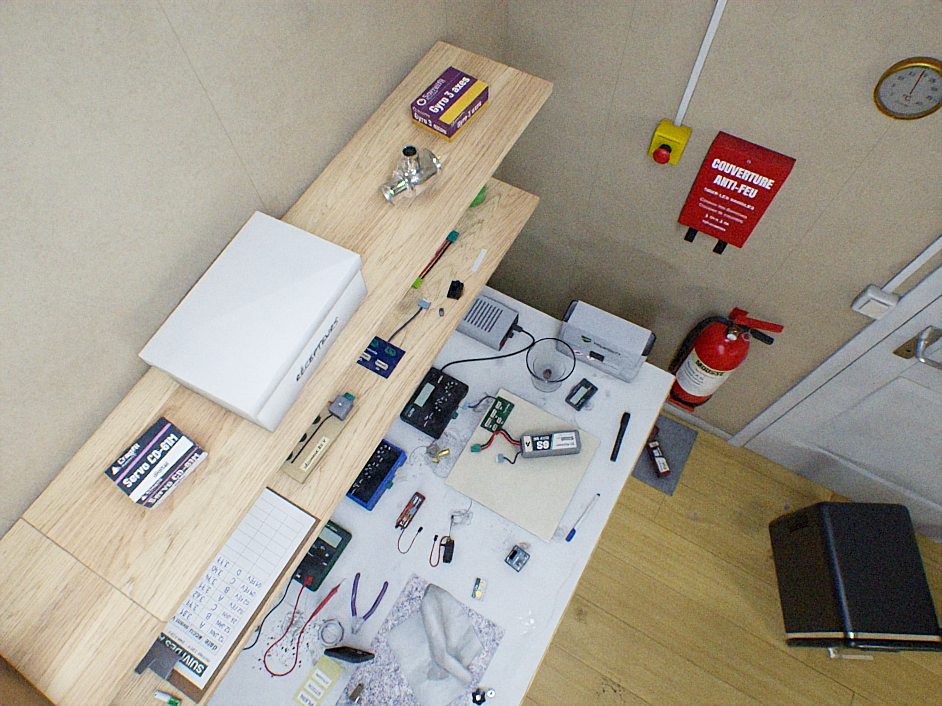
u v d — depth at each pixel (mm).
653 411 1588
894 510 1870
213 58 697
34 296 633
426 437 1571
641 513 2307
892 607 1750
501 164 1740
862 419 1865
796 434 2125
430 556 1441
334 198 940
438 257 1244
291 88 834
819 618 1858
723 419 2303
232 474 753
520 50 1391
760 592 2176
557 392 1618
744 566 2215
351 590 1413
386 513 1489
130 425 784
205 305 753
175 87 670
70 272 658
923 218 1213
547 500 1485
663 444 2413
